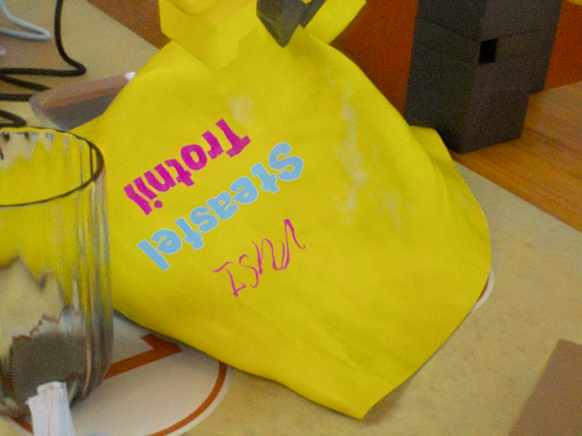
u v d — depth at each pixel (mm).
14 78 791
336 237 424
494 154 576
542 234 489
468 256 450
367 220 425
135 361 375
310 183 424
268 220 420
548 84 2371
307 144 421
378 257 426
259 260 408
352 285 417
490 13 526
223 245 405
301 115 419
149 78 424
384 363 377
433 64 571
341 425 349
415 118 599
